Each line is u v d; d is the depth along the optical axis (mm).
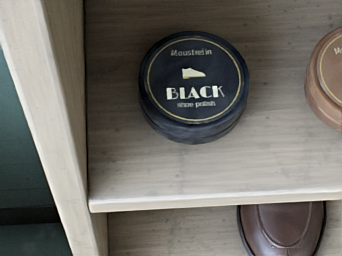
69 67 368
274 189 468
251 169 473
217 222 770
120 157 474
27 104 333
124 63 503
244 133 484
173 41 481
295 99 495
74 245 542
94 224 526
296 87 499
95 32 512
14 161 1195
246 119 488
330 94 468
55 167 403
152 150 477
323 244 764
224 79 470
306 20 521
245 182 469
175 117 458
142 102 467
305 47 512
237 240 763
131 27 515
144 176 469
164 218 770
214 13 521
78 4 464
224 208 777
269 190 468
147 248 757
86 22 515
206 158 475
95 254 568
